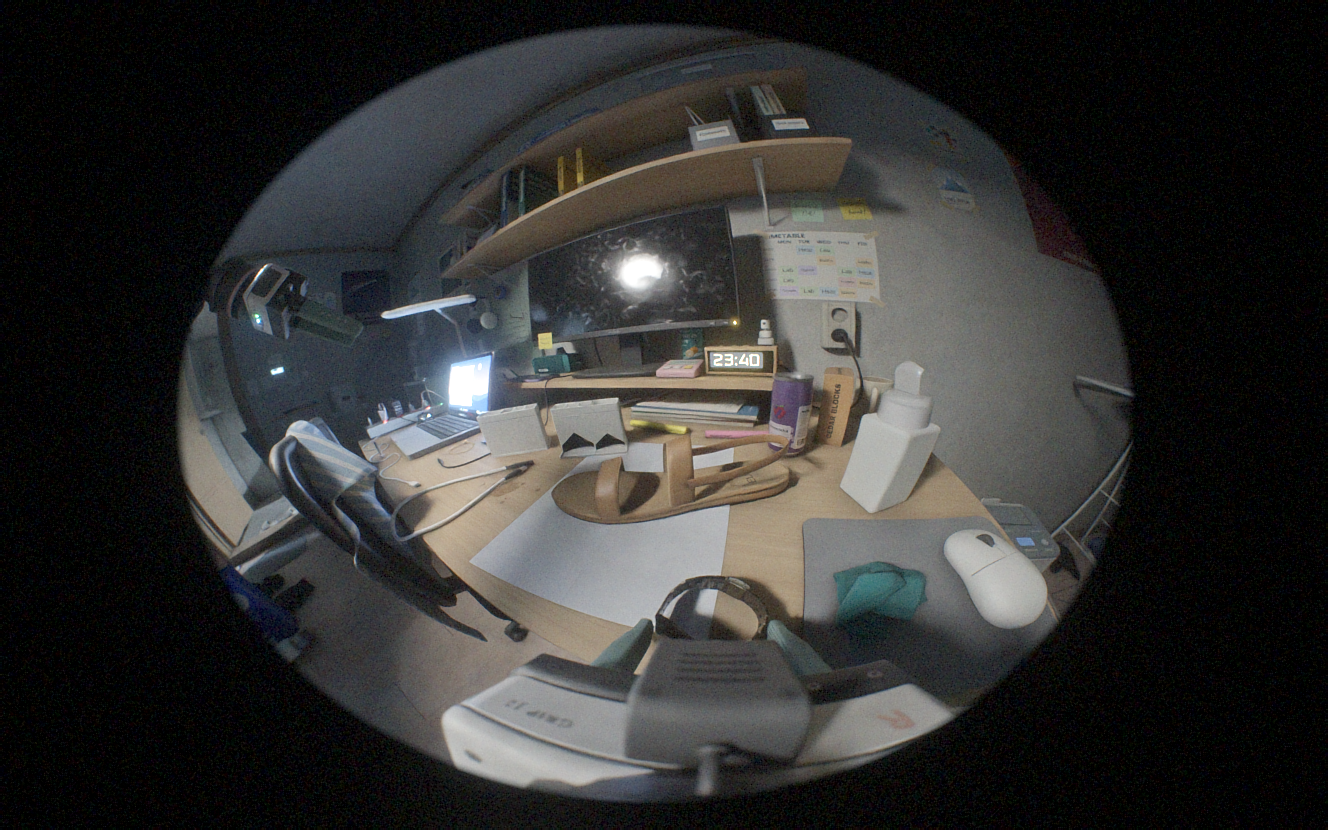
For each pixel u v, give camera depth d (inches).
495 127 14.29
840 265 15.58
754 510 8.75
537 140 11.73
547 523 8.76
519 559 6.77
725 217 14.06
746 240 17.84
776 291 19.09
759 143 7.78
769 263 18.10
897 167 7.52
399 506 8.86
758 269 18.81
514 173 15.21
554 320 22.83
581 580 6.05
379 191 17.34
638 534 8.09
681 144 13.84
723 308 17.01
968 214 6.61
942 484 7.26
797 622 3.93
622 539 7.87
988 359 11.91
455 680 9.62
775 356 14.96
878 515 6.93
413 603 6.15
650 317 19.30
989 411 13.28
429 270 37.84
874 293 15.39
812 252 16.06
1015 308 8.22
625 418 21.16
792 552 6.38
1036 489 10.41
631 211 18.59
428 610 6.77
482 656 14.19
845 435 13.91
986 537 3.00
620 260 18.32
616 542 7.73
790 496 9.22
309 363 30.66
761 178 11.30
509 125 14.71
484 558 6.62
